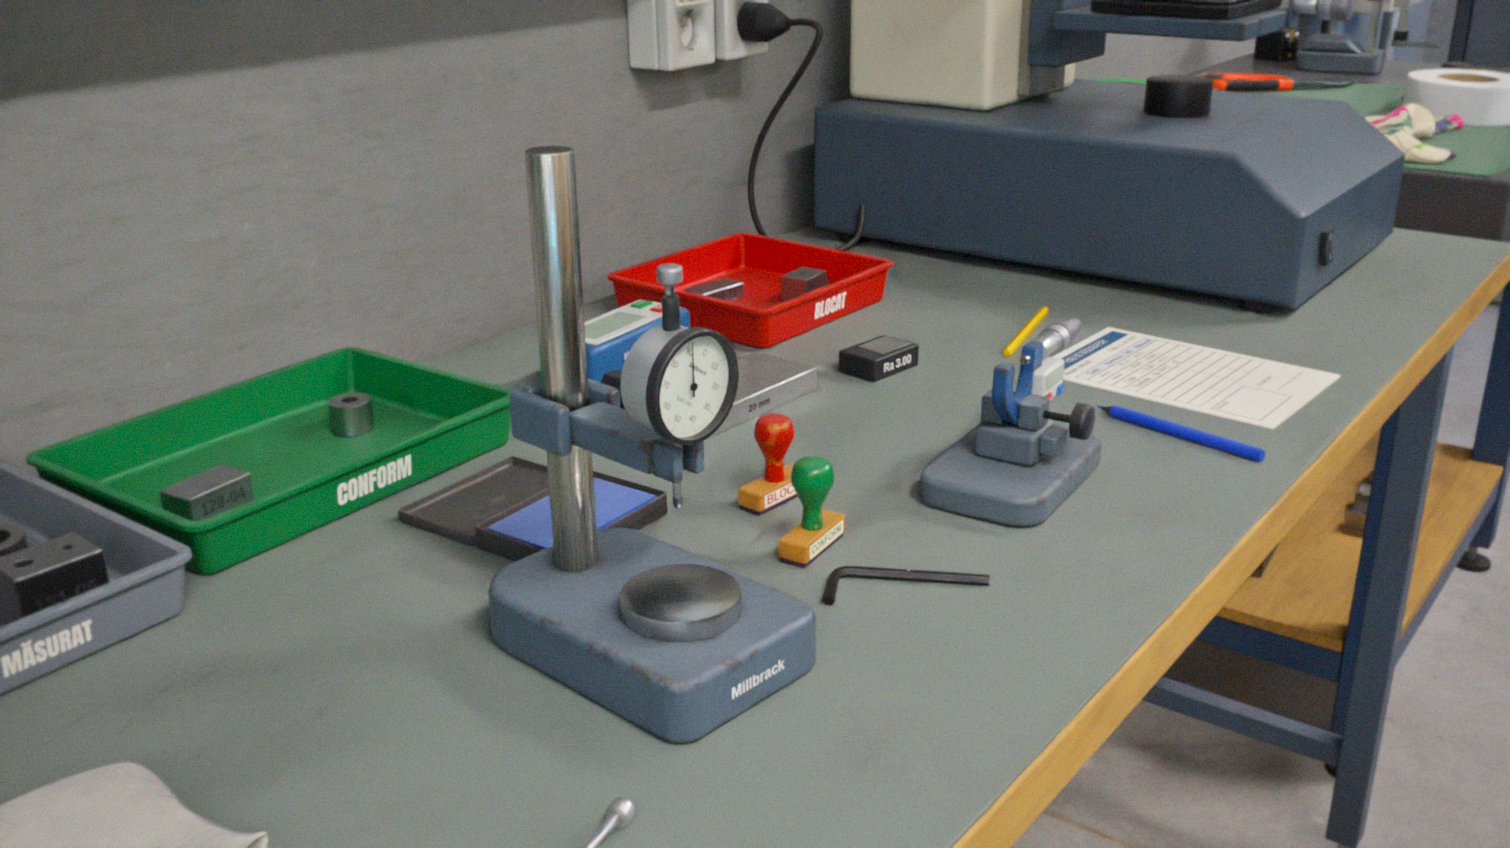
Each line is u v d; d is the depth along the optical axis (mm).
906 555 878
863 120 1513
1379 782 2040
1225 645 2099
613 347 1130
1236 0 1371
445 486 962
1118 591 832
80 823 605
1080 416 924
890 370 1177
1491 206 1633
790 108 1627
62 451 959
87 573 798
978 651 771
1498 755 2097
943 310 1351
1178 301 1369
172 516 850
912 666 758
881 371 1169
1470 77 2017
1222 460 1010
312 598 836
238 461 1019
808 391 1144
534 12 1278
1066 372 1180
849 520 926
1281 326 1293
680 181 1496
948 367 1200
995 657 766
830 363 1213
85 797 615
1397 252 1526
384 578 858
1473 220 1649
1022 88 1536
